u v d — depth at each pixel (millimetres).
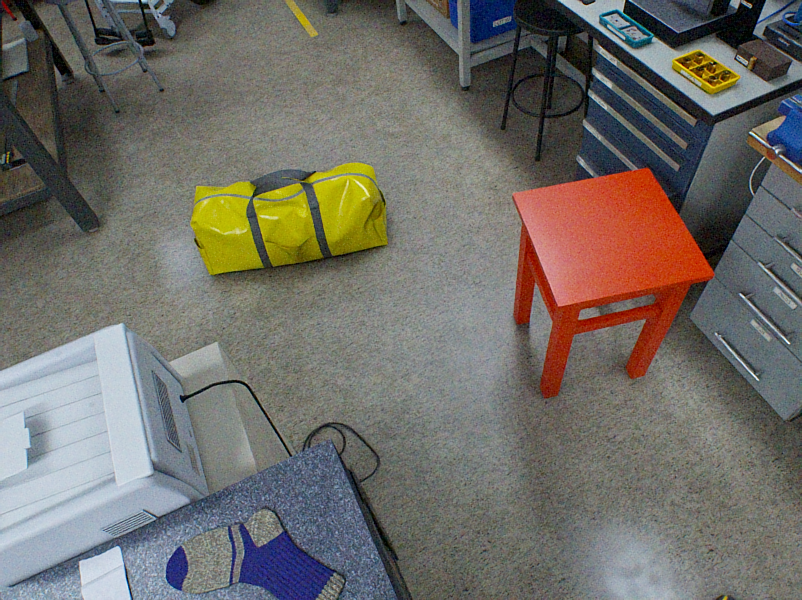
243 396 1415
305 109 3131
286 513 1001
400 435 1993
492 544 1758
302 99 3188
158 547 986
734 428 1893
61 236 2736
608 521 1764
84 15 4059
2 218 2856
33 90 2898
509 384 2066
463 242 2473
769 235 1551
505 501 1830
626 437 1912
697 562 1672
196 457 1169
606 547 1722
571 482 1844
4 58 3105
